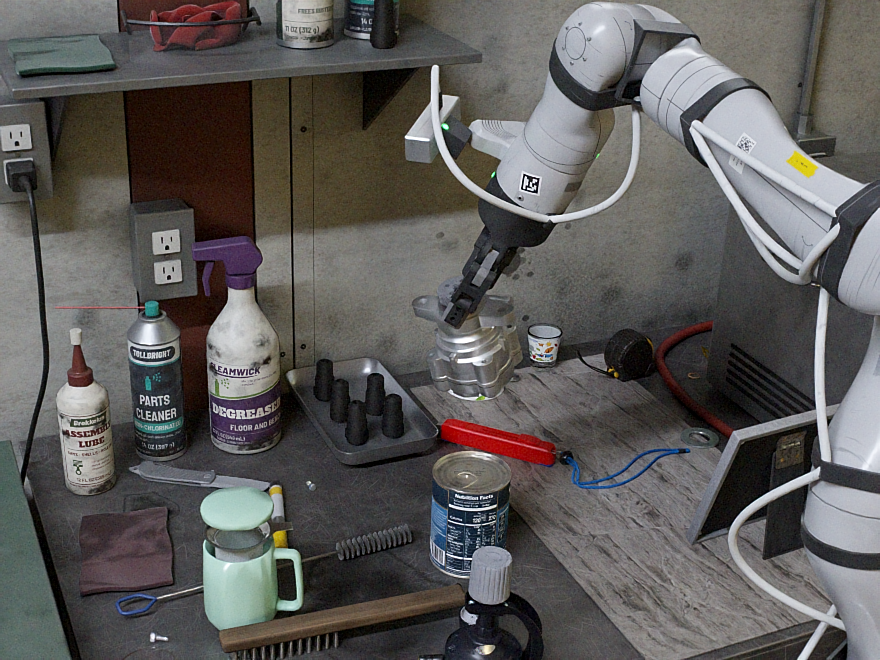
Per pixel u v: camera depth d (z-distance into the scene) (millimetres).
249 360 1582
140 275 1575
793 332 1636
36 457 1616
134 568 1403
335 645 1306
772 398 1697
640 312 2003
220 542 1311
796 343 1633
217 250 1545
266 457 1637
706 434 1716
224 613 1292
